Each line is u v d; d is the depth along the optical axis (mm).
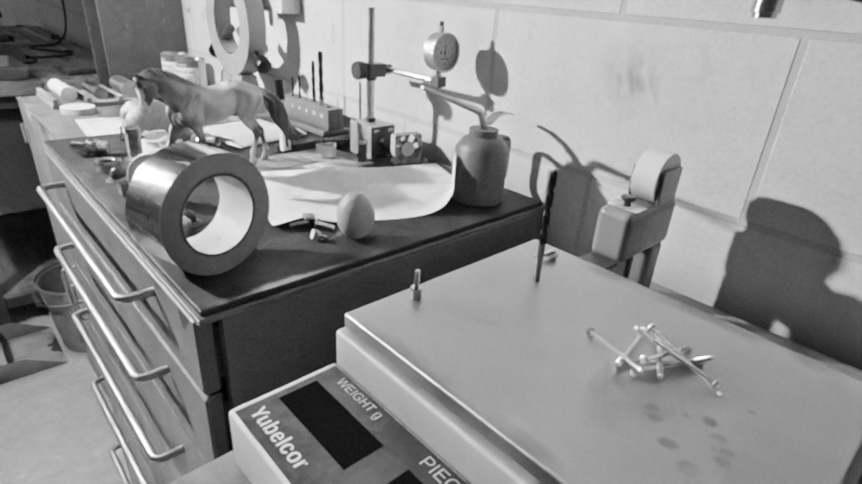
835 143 527
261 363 529
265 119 1118
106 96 1356
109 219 641
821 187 545
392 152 890
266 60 1158
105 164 752
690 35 599
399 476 318
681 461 284
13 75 1734
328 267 556
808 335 589
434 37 782
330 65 1129
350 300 580
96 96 1341
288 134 835
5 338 1895
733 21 565
